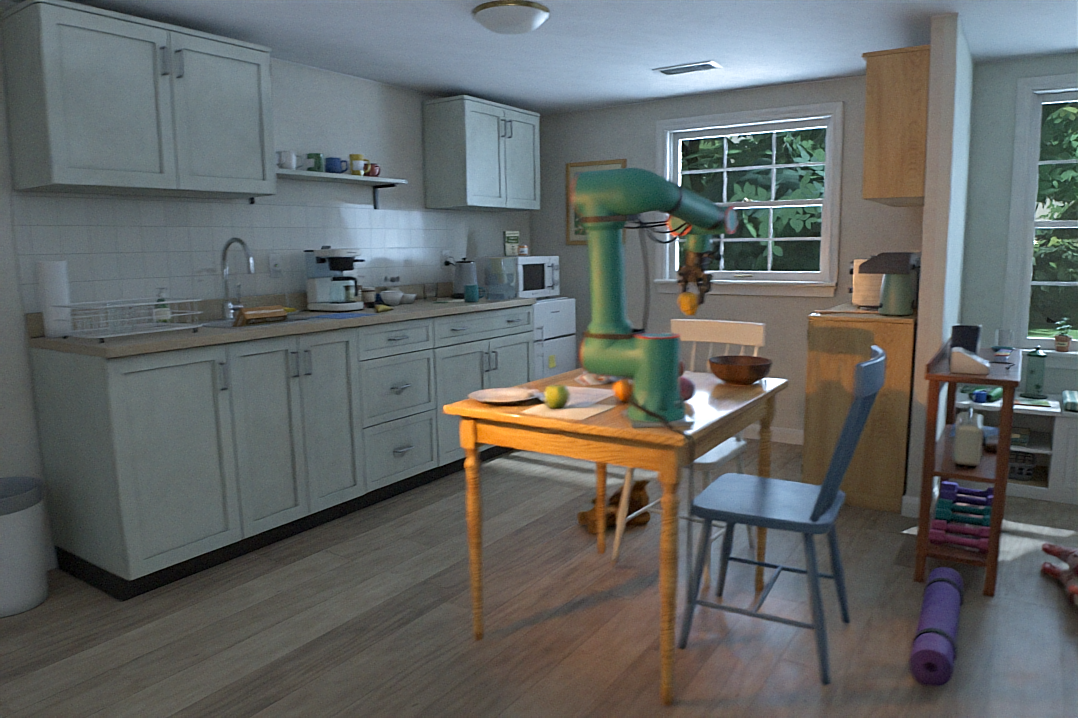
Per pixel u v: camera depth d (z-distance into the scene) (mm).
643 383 1891
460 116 4210
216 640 2299
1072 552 2476
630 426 1881
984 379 2410
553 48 3456
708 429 1896
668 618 1899
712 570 2767
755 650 2205
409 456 3628
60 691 2013
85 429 2523
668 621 1900
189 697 1995
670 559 1870
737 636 2289
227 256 3384
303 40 3230
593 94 4520
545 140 5215
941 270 3073
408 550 2999
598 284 1932
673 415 1879
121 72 2613
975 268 3856
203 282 3294
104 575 2600
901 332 3198
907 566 2755
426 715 1918
